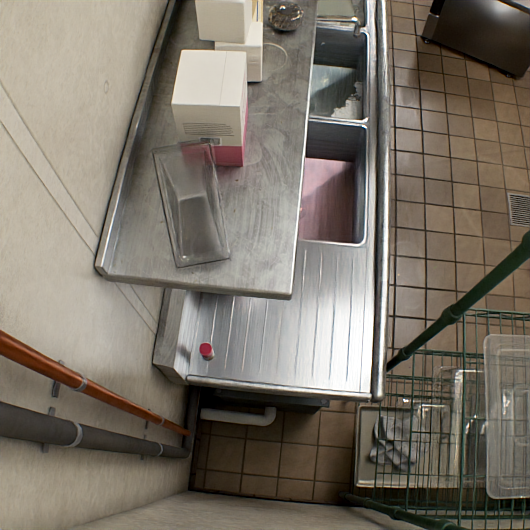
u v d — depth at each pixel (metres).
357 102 1.967
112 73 0.756
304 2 1.046
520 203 2.724
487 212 2.702
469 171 2.795
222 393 1.924
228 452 2.231
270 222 0.849
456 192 2.742
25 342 0.572
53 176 0.606
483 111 2.959
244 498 1.967
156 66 0.935
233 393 1.925
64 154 0.629
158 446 1.168
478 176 2.787
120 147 0.846
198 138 0.813
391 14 3.248
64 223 0.656
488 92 3.018
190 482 2.039
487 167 2.809
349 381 1.493
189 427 1.719
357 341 1.537
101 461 0.886
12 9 0.446
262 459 2.223
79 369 0.756
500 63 2.997
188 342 1.448
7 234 0.510
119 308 0.939
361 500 1.635
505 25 2.737
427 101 2.971
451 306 1.033
